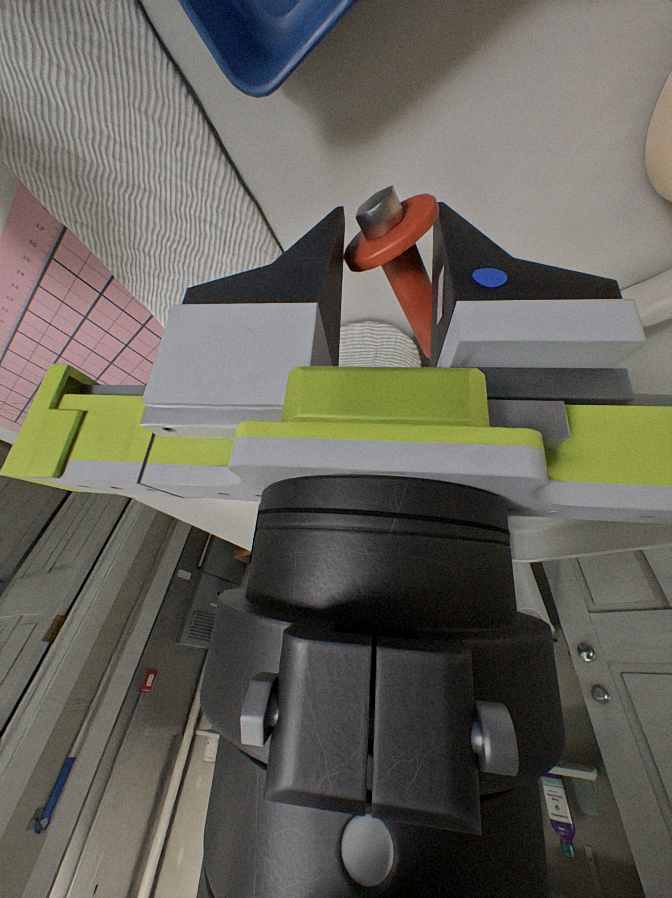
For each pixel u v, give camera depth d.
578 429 0.071
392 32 0.110
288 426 0.054
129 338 0.212
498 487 0.055
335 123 0.128
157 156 0.137
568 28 0.106
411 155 0.134
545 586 1.657
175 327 0.078
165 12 0.109
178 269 0.172
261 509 0.066
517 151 0.131
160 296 0.183
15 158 0.139
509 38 0.109
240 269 0.172
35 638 1.231
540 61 0.112
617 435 0.070
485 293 0.076
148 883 1.821
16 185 0.152
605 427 0.071
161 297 0.184
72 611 1.257
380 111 0.124
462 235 0.093
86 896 1.641
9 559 1.845
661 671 1.225
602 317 0.068
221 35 0.096
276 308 0.077
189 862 1.865
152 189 0.147
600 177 0.135
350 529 0.050
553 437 0.061
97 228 0.158
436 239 0.105
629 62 0.111
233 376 0.071
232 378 0.071
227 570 2.807
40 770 1.012
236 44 0.101
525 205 0.145
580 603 1.461
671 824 1.041
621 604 1.389
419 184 0.141
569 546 0.362
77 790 1.053
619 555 1.477
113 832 1.838
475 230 0.094
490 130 0.127
